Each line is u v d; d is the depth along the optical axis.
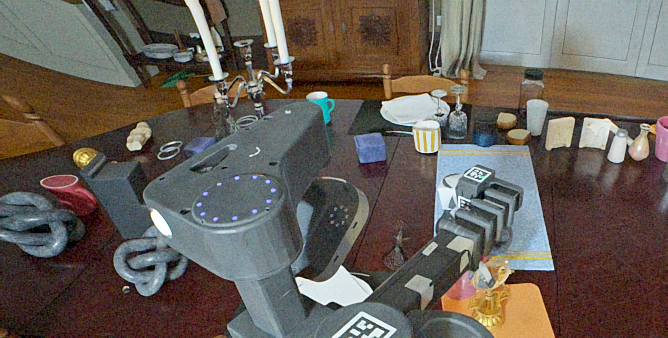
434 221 1.392
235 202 0.333
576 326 1.139
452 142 1.699
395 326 0.404
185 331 1.089
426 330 0.491
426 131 1.576
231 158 0.377
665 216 1.447
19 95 3.534
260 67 4.126
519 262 1.280
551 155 1.662
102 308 1.129
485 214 0.627
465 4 3.483
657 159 1.675
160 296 1.160
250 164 0.371
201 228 0.318
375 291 0.520
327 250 0.516
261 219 0.324
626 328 1.140
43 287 1.172
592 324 1.145
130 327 1.091
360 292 1.154
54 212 1.206
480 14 3.567
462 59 3.839
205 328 1.097
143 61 3.718
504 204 0.646
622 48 3.976
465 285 1.126
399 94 3.708
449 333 0.489
